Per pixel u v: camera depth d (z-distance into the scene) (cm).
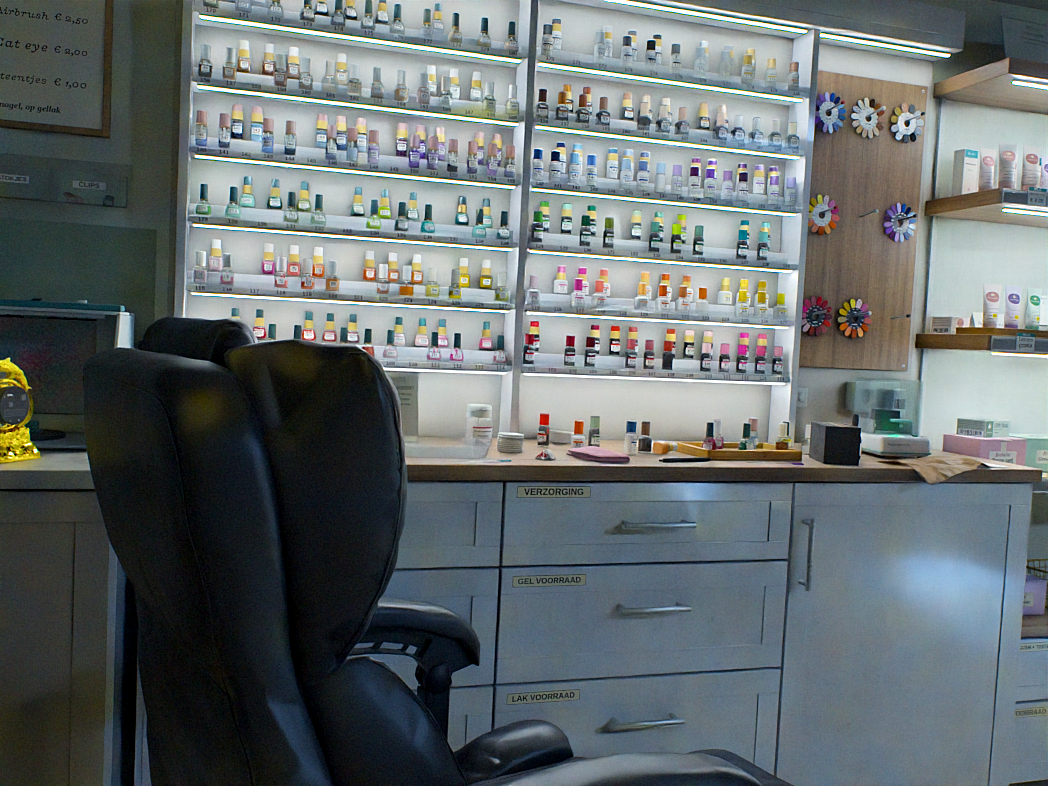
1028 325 245.3
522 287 210.0
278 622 77.6
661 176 219.2
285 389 77.6
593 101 221.1
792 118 234.5
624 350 227.6
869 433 222.2
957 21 236.5
